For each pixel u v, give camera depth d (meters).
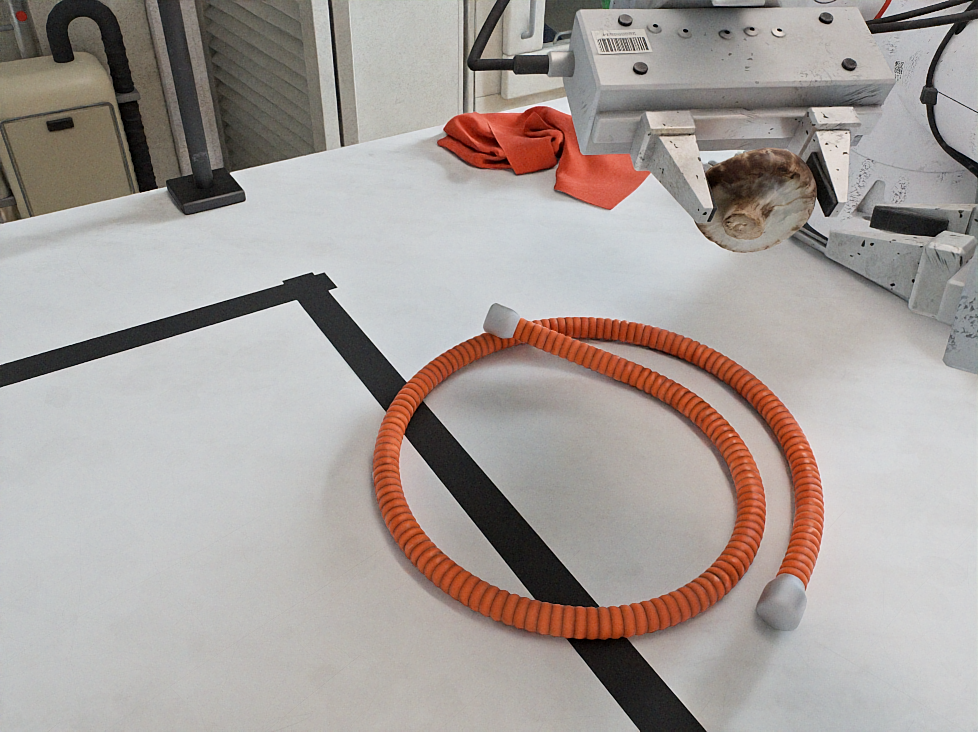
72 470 0.549
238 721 0.419
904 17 0.483
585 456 0.568
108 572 0.487
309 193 0.851
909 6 0.639
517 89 2.262
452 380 0.627
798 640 0.461
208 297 0.705
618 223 0.815
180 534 0.510
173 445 0.569
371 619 0.466
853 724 0.424
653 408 0.607
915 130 0.675
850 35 0.370
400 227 0.802
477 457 0.565
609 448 0.574
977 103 0.593
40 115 1.385
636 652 0.453
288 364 0.638
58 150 1.430
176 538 0.507
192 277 0.728
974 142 0.609
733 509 0.533
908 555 0.507
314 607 0.471
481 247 0.776
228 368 0.633
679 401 0.594
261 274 0.734
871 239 0.294
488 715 0.424
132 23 1.568
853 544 0.513
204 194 0.820
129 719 0.419
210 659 0.445
